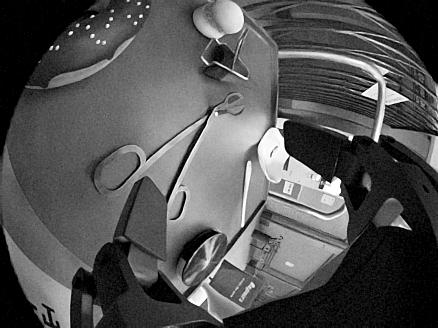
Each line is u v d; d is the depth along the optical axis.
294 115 2.094
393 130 0.882
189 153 0.133
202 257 0.189
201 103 0.124
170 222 0.140
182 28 0.058
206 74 0.103
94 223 0.068
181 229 0.164
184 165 0.132
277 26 0.241
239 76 0.116
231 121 0.178
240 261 3.476
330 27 0.132
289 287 4.479
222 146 0.182
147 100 0.078
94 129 0.053
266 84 0.226
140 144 0.089
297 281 3.934
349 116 1.359
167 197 0.131
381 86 0.111
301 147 0.059
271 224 3.379
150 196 0.053
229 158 0.206
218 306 0.272
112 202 0.081
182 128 0.118
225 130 0.175
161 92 0.084
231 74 0.113
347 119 1.405
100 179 0.066
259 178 0.360
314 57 0.160
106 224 0.078
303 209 0.391
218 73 0.106
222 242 0.234
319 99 1.338
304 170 1.692
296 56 0.182
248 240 3.303
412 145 0.659
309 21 0.771
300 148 0.060
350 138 1.176
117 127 0.067
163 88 0.083
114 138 0.069
